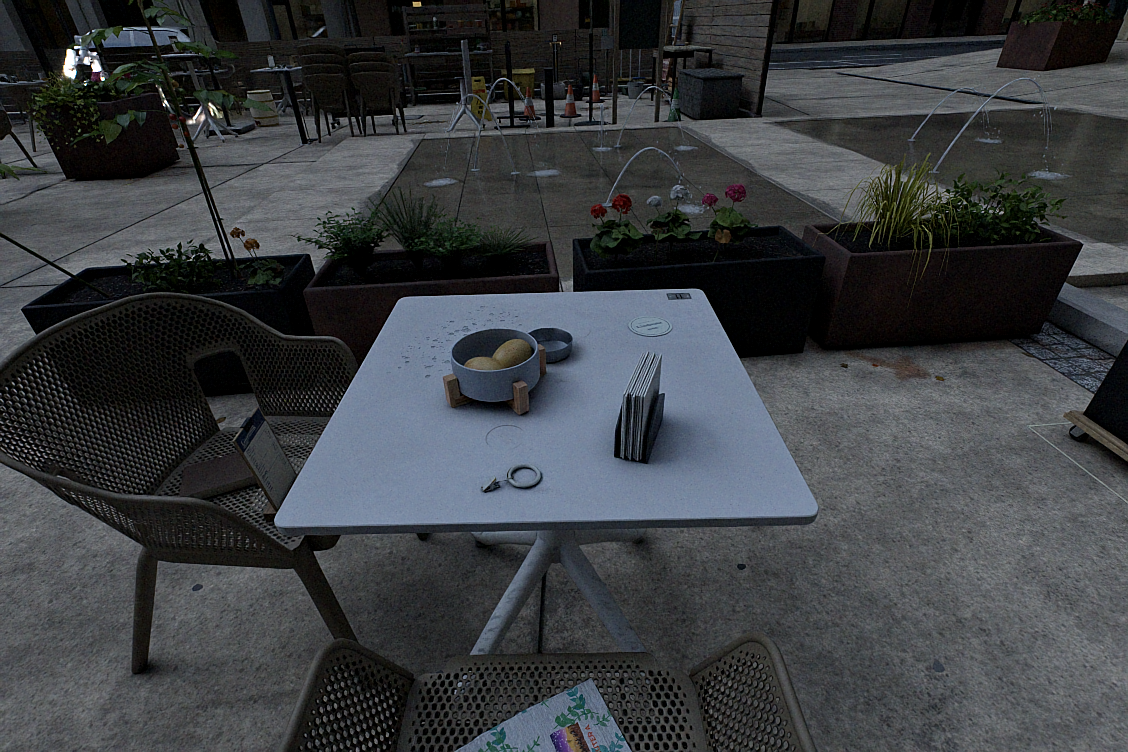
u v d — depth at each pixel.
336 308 2.199
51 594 1.556
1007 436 1.993
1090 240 3.384
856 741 1.179
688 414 0.937
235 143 7.772
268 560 1.103
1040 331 2.618
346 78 7.340
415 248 2.194
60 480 0.909
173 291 2.293
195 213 4.809
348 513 0.770
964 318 2.470
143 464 1.231
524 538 1.380
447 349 1.150
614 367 1.070
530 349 1.003
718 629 1.404
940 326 2.485
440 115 9.501
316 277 2.253
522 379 0.940
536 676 0.864
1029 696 1.244
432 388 1.029
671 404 0.962
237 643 1.413
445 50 10.711
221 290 2.276
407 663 1.355
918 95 9.699
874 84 11.307
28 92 7.373
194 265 2.260
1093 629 1.372
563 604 1.478
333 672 0.704
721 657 0.786
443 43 10.731
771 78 12.992
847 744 1.175
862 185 4.602
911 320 2.458
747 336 2.445
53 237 4.358
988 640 1.357
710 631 1.400
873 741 1.178
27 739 1.235
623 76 11.447
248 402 2.331
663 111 9.056
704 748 0.771
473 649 1.265
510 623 1.265
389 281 2.294
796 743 0.602
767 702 0.665
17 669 1.374
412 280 2.297
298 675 1.338
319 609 1.168
